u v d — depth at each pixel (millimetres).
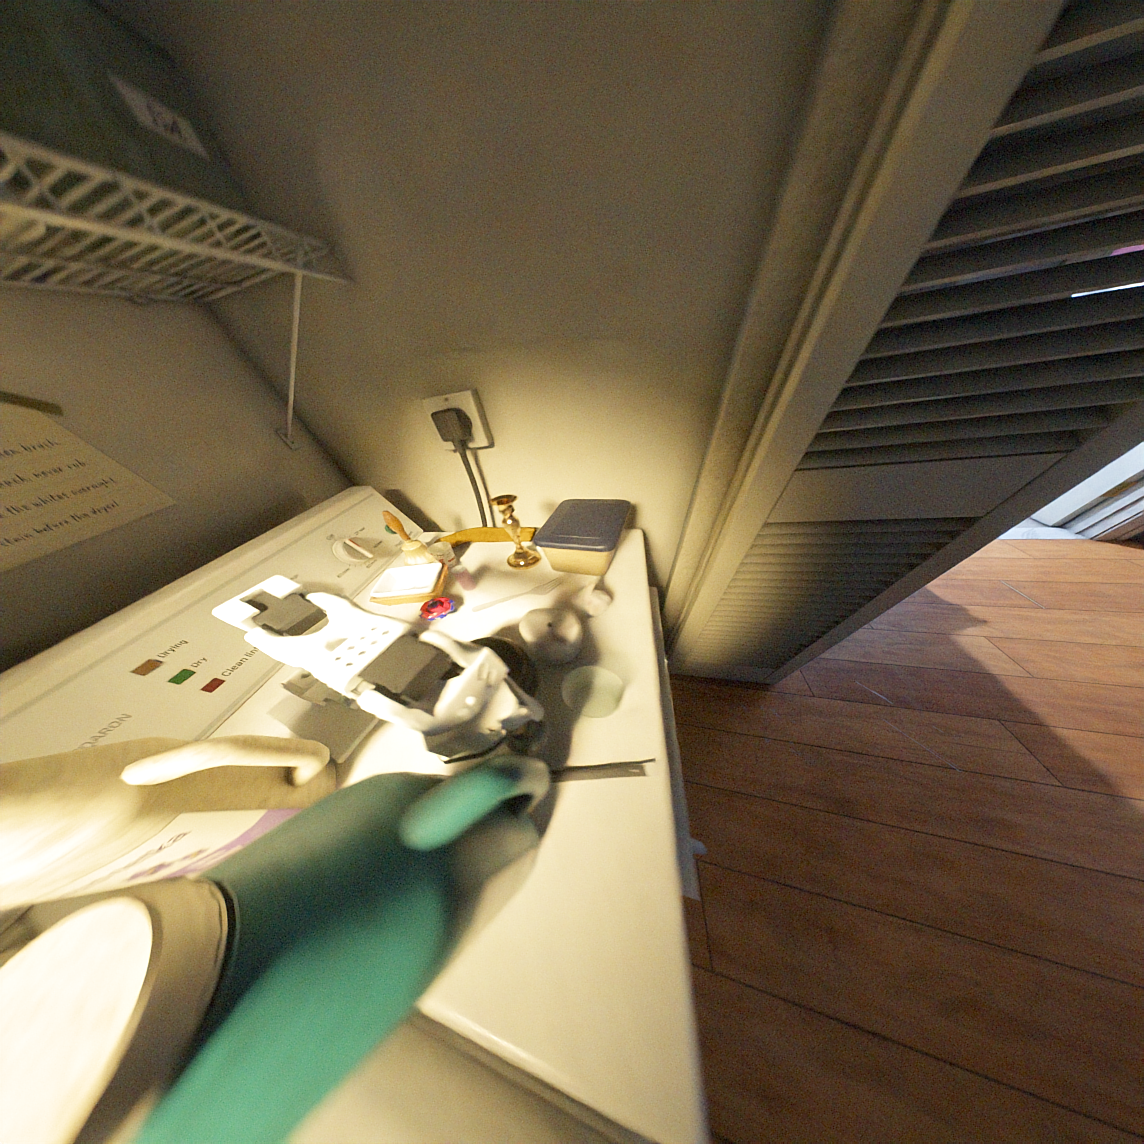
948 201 230
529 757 180
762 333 367
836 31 227
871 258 259
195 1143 62
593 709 314
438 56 286
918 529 461
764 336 369
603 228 352
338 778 299
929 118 206
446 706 154
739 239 338
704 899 681
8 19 219
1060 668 944
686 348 427
